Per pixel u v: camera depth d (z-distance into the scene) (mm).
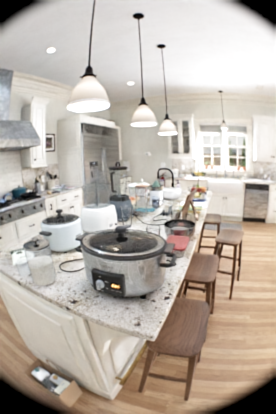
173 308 975
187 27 1616
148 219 1647
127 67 2910
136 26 1657
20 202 2464
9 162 2789
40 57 2064
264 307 1524
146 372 794
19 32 1291
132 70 3052
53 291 710
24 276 793
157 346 714
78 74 2993
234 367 946
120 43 2067
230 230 2036
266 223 3921
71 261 972
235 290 1924
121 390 882
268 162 4119
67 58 2303
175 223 1313
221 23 1391
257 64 2198
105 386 756
